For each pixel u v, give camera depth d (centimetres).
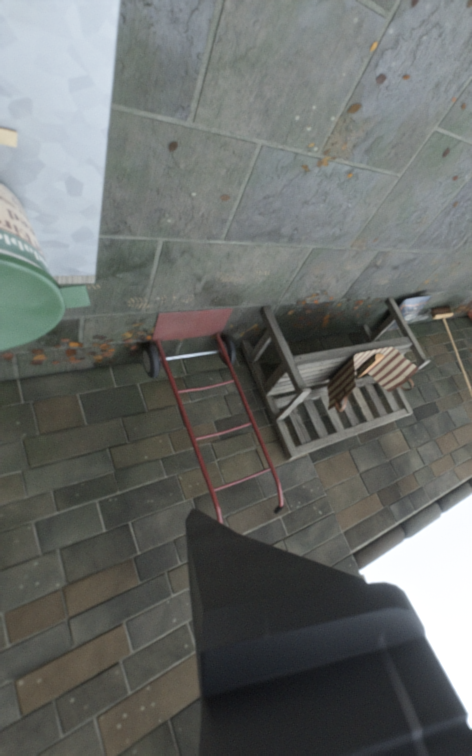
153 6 99.5
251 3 108.2
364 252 247.0
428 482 318.6
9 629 159.1
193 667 183.6
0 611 160.6
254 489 238.8
